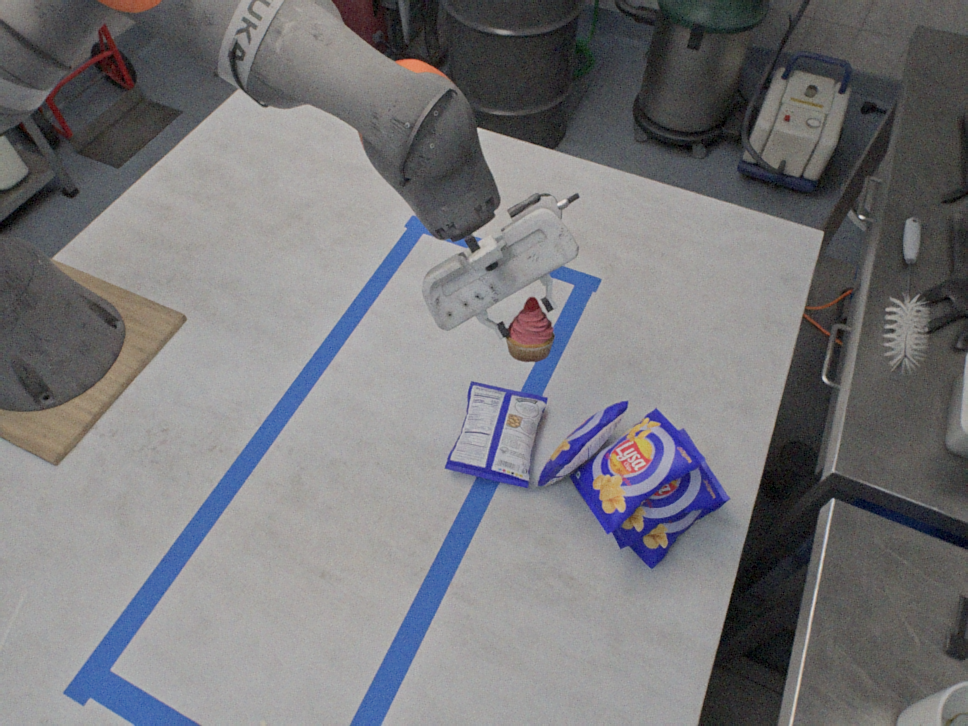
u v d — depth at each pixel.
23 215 2.409
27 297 0.958
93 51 2.692
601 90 2.822
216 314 1.192
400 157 0.711
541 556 0.954
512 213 0.817
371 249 1.279
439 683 0.863
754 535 1.557
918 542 0.832
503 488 1.011
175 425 1.069
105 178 2.518
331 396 1.099
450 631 0.898
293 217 1.326
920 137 1.292
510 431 1.014
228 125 1.482
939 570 0.813
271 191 1.366
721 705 1.316
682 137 2.501
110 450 1.044
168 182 1.381
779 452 1.674
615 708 0.847
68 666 0.873
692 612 0.912
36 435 1.040
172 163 1.413
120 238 1.293
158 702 0.850
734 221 1.322
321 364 1.133
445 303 0.839
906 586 0.802
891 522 0.846
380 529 0.975
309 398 1.097
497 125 2.447
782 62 2.813
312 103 0.707
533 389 1.107
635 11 2.378
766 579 1.501
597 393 1.103
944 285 1.070
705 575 0.939
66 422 1.053
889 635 0.772
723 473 1.025
